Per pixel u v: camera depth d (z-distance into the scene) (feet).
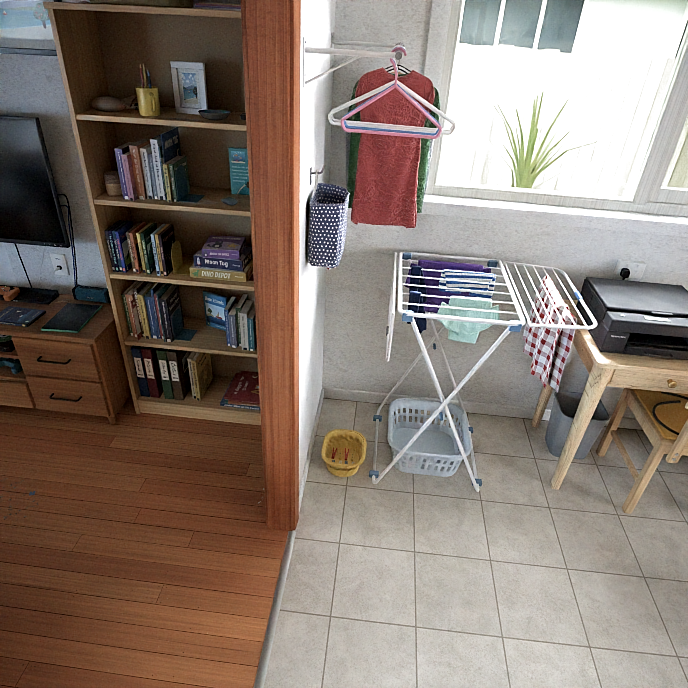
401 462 7.733
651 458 6.837
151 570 6.276
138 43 6.417
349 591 6.188
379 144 6.047
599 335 6.588
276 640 5.652
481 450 8.365
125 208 7.526
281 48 3.783
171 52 6.439
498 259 7.595
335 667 5.446
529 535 7.006
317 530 6.902
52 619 5.699
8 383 7.886
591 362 6.826
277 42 3.764
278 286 4.872
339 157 7.022
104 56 6.535
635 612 6.130
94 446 7.980
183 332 8.166
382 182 6.306
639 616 6.089
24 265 8.450
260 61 3.843
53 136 7.238
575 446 7.218
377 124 5.334
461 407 8.729
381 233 7.555
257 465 7.835
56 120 7.112
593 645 5.773
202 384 8.605
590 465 8.199
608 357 6.447
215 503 7.189
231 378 9.161
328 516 7.106
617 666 5.588
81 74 6.132
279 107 4.008
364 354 8.753
